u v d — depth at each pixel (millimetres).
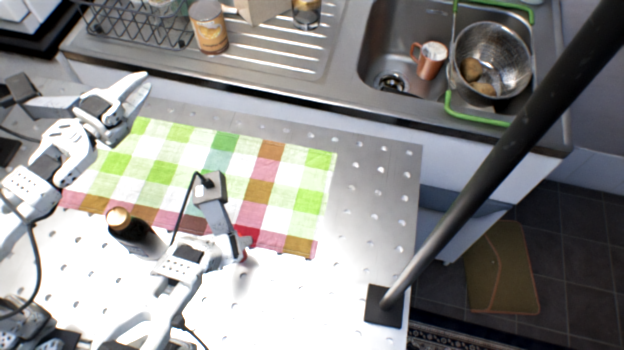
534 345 1469
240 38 1022
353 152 805
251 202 747
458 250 1421
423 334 1485
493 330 1495
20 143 801
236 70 957
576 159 1661
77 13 1048
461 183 1058
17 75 484
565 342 1482
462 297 1561
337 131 830
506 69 1057
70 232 715
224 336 638
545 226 1711
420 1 1106
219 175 544
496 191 1050
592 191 1797
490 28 1052
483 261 1614
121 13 1065
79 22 1029
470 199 297
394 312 641
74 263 687
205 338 630
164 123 835
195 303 656
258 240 710
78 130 487
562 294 1569
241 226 723
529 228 1706
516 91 933
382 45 1243
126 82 513
